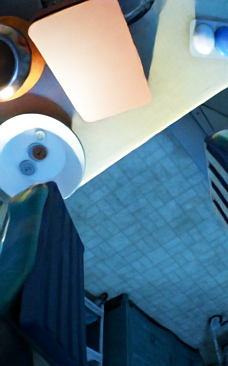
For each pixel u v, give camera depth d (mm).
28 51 254
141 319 1770
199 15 299
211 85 340
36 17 226
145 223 1577
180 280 1786
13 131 354
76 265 78
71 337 57
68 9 220
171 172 1437
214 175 79
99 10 227
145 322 1786
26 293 52
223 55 309
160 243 1641
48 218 69
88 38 251
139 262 1708
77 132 371
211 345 2201
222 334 2122
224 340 2174
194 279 1784
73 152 364
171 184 1468
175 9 297
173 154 1393
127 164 1419
